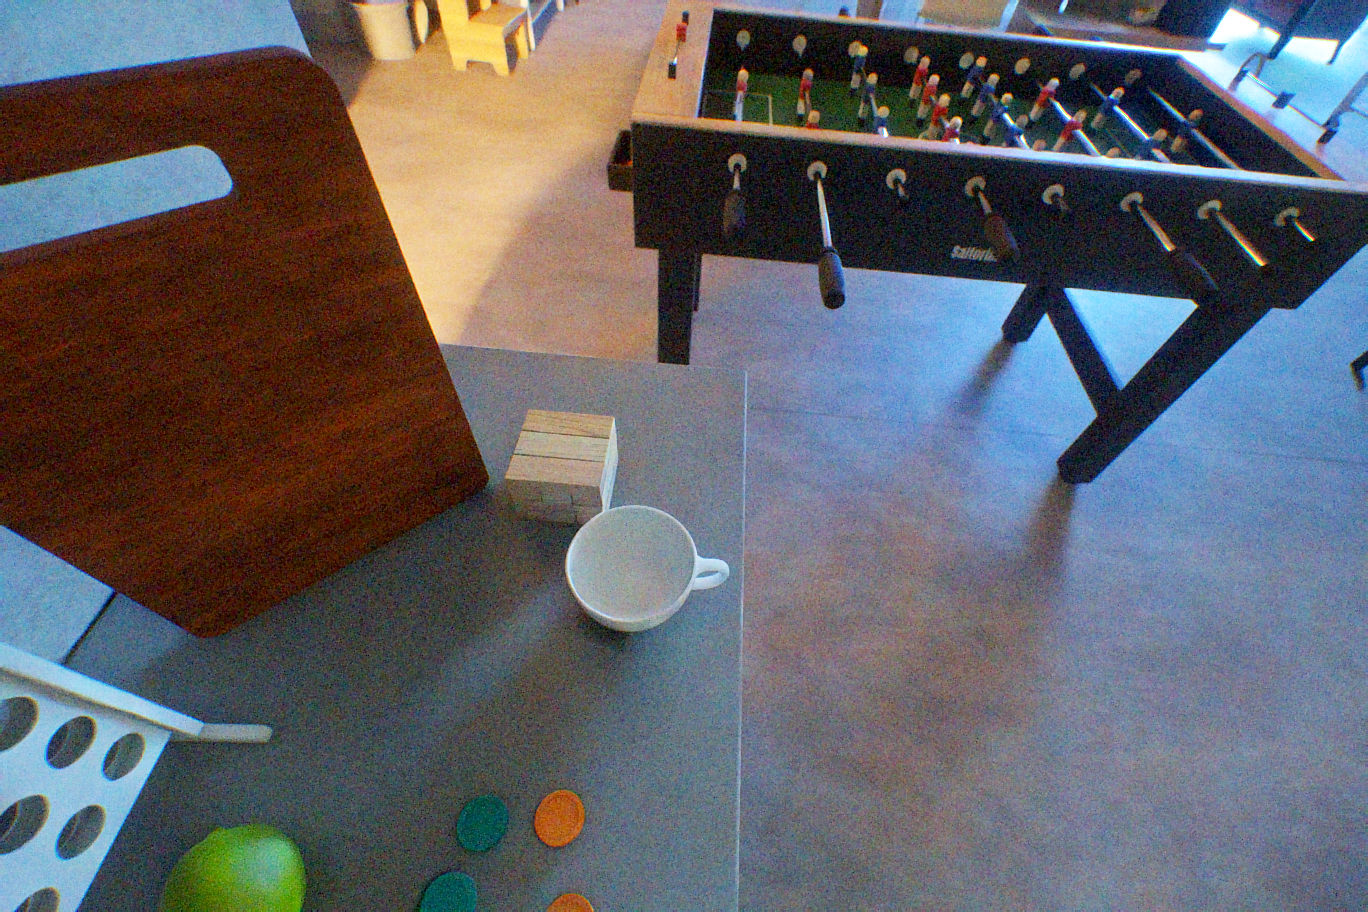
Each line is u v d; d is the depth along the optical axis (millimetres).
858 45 1463
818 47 1475
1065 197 1050
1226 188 1021
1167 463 1815
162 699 387
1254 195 1027
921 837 1143
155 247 254
